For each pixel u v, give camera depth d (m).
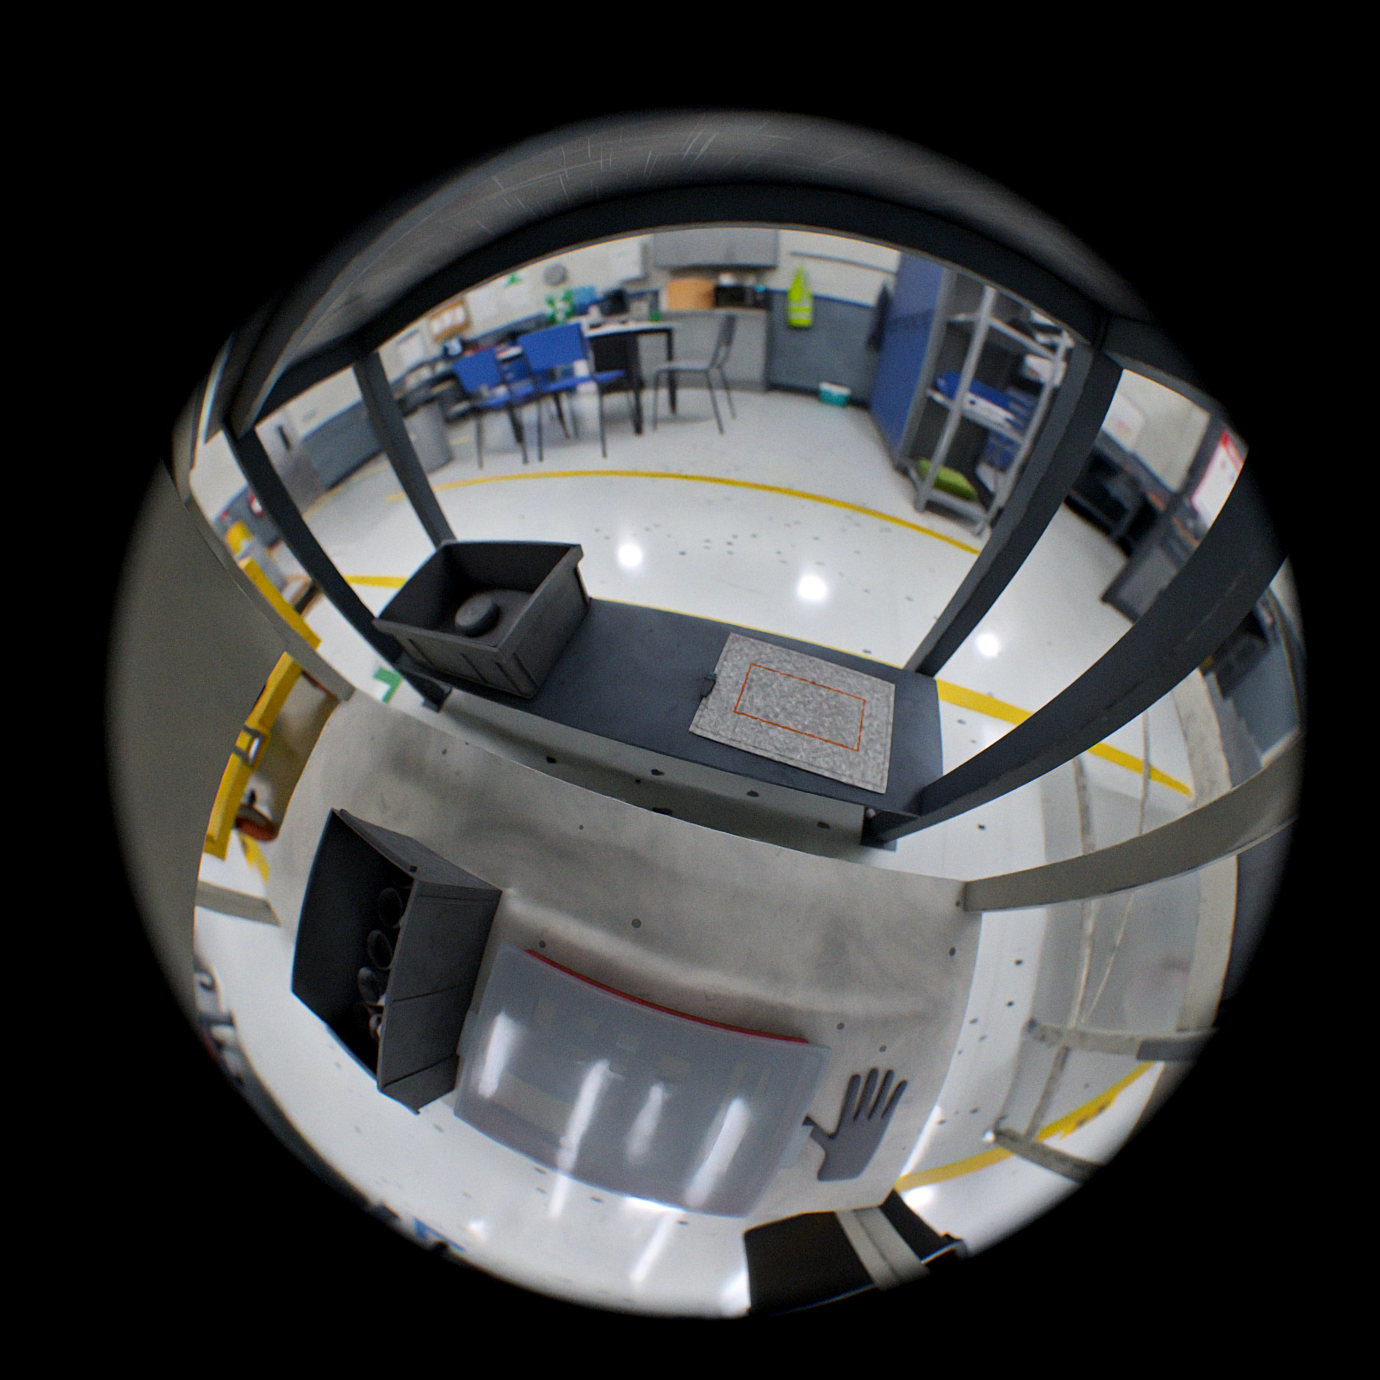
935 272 0.545
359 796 0.452
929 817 0.456
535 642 0.522
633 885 0.420
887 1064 0.277
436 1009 0.243
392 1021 0.171
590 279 1.756
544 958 0.352
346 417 2.371
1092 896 0.175
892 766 0.502
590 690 0.569
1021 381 0.841
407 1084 0.150
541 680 0.567
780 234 1.131
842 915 0.396
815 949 0.375
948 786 0.409
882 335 1.819
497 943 0.365
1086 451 0.170
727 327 1.260
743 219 0.110
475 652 0.447
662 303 1.975
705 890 0.418
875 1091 0.255
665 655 0.606
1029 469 0.258
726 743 0.519
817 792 0.485
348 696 0.559
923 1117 0.211
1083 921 0.372
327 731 0.517
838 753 0.511
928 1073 0.256
